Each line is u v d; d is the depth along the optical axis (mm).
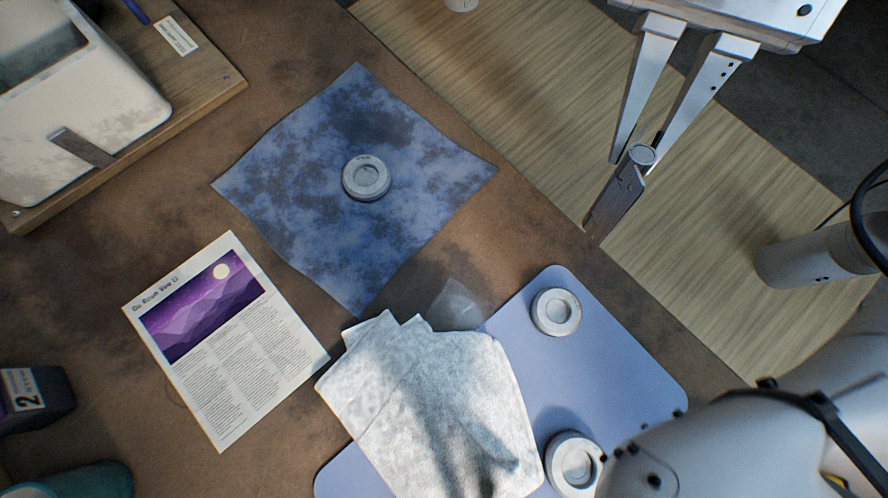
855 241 562
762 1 220
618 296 514
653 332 502
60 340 477
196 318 489
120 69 459
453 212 538
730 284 728
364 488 438
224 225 526
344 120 577
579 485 431
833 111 1709
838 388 116
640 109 266
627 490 115
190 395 463
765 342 699
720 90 1723
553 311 490
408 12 890
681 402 475
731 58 242
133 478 435
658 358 493
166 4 608
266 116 576
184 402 461
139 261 508
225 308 493
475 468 392
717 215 768
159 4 607
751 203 777
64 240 513
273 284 505
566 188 775
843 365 128
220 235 522
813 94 1732
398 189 547
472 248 527
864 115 1708
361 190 517
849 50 1810
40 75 413
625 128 273
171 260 510
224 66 578
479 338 468
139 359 474
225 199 537
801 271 652
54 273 500
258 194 539
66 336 479
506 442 427
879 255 218
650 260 737
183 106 556
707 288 724
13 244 510
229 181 542
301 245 520
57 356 472
